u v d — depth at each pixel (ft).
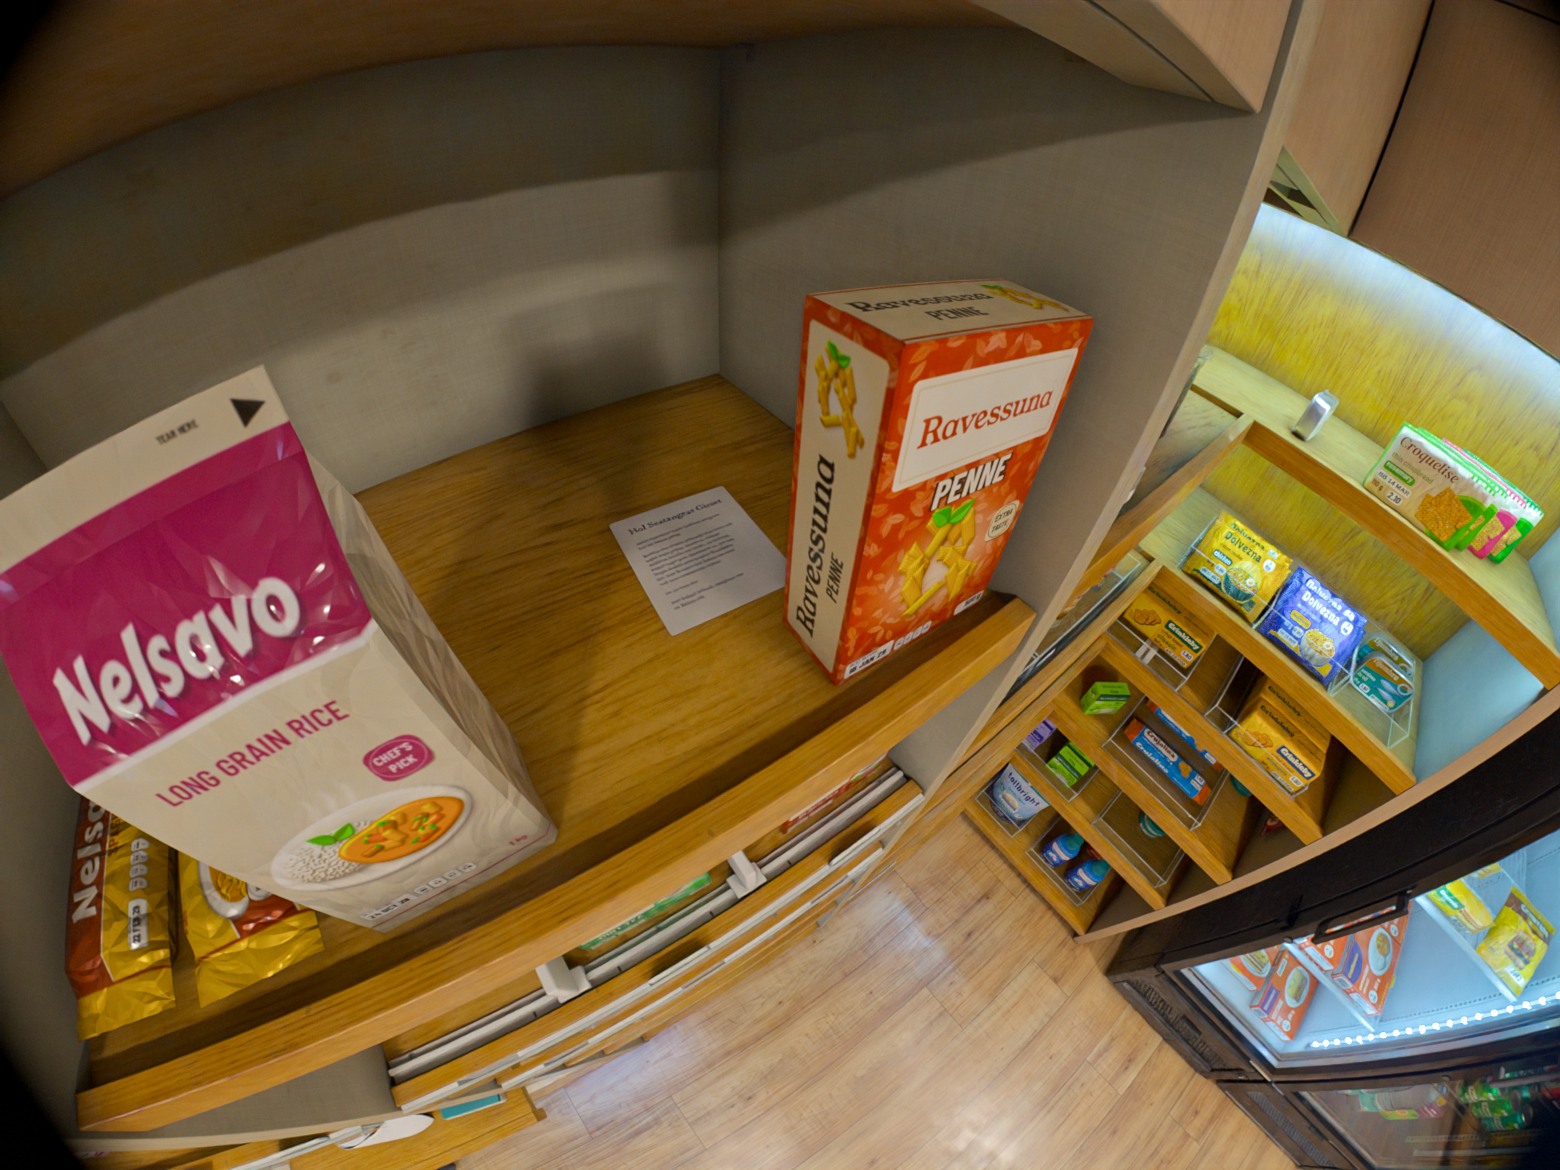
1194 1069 3.449
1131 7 0.242
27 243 0.357
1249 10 0.267
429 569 1.051
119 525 0.219
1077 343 0.675
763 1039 3.908
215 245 0.668
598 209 1.197
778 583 1.100
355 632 0.326
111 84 0.209
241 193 0.649
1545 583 1.356
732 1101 3.472
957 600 1.011
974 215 0.792
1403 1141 1.684
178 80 0.306
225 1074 0.315
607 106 1.028
